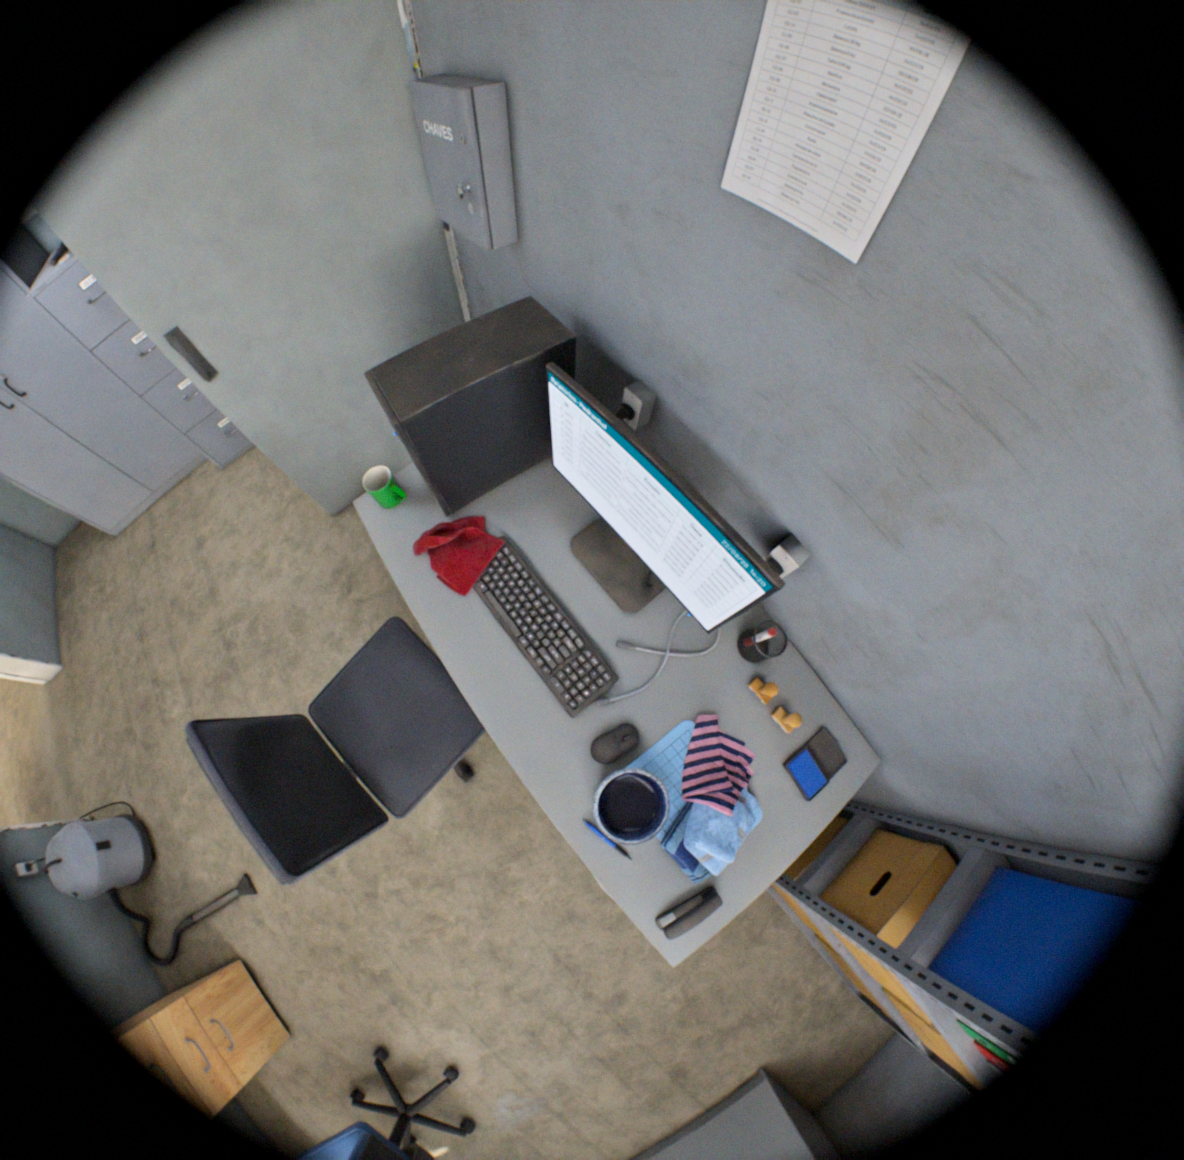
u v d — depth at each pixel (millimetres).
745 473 722
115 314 957
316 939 1141
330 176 718
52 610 1501
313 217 779
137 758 1318
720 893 703
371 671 1097
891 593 561
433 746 1041
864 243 309
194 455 1820
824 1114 818
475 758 1447
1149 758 234
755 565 511
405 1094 906
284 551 1717
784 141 293
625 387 809
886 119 207
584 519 994
